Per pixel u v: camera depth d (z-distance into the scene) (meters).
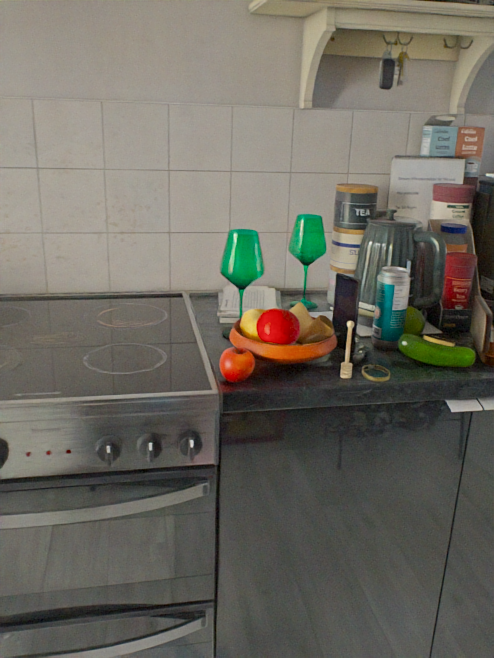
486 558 1.358
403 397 1.153
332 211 1.638
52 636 1.147
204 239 1.598
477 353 1.304
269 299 1.525
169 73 1.458
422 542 1.308
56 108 1.430
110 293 1.551
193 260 1.611
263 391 1.097
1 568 1.203
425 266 1.513
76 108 1.438
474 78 1.599
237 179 1.563
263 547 1.233
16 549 1.189
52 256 1.540
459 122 1.623
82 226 1.529
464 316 1.418
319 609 1.316
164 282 1.616
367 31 1.495
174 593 1.167
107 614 1.156
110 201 1.522
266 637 1.314
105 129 1.465
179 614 1.186
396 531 1.284
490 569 1.372
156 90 1.465
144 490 1.080
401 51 1.526
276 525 1.221
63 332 1.296
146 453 1.035
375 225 1.383
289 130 1.547
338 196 1.518
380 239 1.372
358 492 1.232
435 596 1.367
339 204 1.518
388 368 1.210
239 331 1.265
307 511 1.224
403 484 1.247
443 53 1.547
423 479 1.252
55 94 1.427
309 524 1.235
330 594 1.307
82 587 1.129
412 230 1.363
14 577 1.181
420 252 1.384
